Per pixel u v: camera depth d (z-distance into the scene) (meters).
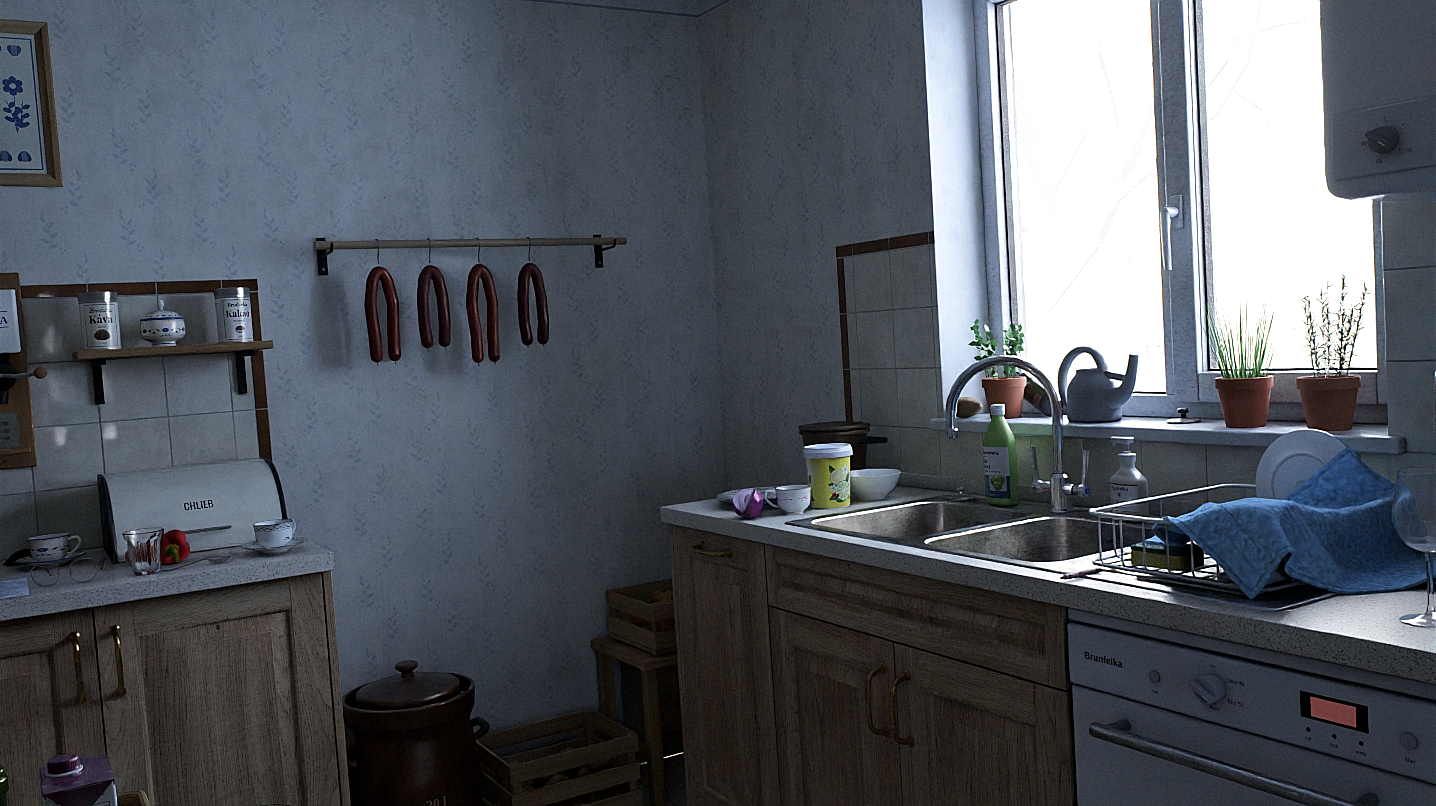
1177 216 2.477
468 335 3.393
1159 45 2.517
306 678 2.620
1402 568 1.772
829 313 3.311
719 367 3.833
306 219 3.154
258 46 3.085
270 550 2.607
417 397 3.318
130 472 2.838
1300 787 1.507
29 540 2.628
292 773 2.613
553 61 3.516
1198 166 2.471
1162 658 1.732
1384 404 2.153
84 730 2.395
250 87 3.076
